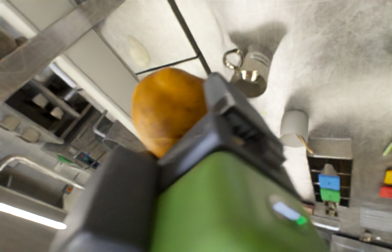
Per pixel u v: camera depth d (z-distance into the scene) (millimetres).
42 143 2599
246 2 334
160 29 443
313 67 381
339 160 548
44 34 231
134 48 522
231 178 51
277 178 75
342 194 632
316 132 521
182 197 57
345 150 480
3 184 2196
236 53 401
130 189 64
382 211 721
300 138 469
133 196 63
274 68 415
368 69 347
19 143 2409
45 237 137
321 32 328
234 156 60
